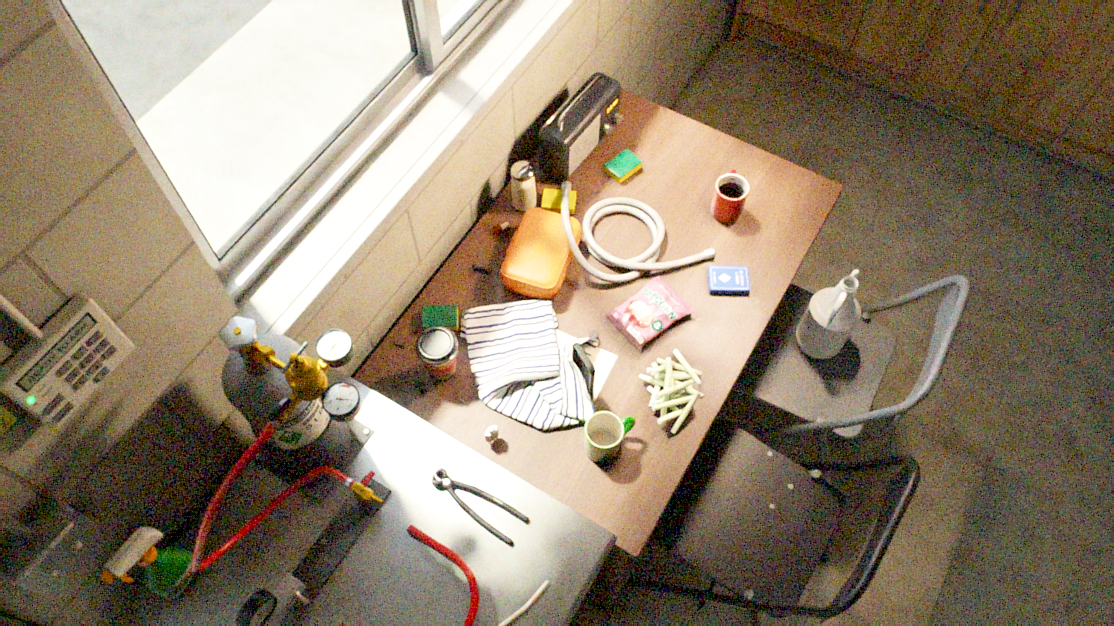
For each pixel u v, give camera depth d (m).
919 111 3.255
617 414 1.837
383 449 1.644
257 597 1.349
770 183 2.145
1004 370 2.709
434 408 1.848
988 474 2.540
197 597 1.510
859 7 3.033
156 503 1.483
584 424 1.826
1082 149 3.061
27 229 0.996
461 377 1.885
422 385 1.858
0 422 1.094
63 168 1.000
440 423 1.831
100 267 1.121
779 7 3.212
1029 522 2.467
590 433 1.801
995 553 2.424
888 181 3.089
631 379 1.878
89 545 1.287
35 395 1.089
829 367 2.216
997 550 2.428
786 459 2.092
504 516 1.576
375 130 1.744
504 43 1.890
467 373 1.889
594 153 2.199
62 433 1.202
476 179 2.022
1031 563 2.410
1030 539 2.443
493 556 1.540
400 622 1.485
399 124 1.772
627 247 2.053
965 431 2.608
